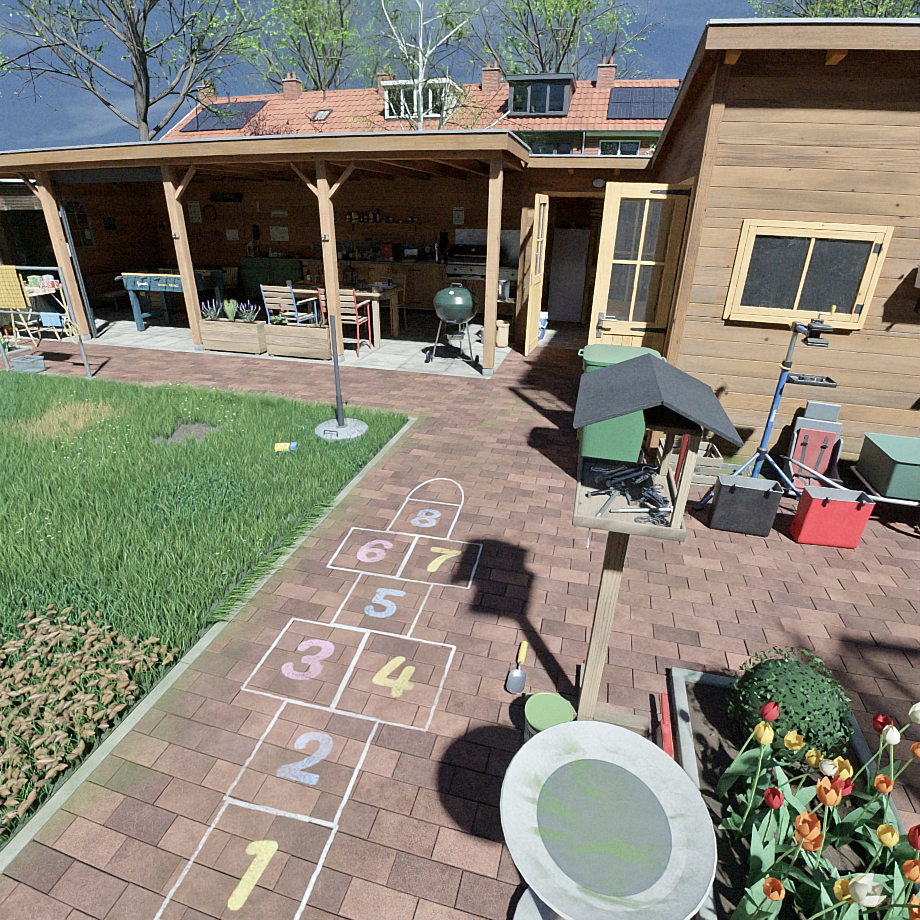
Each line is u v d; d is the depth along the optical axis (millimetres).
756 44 2782
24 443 4108
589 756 1218
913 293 3220
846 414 3628
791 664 1783
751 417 3810
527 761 1185
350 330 8313
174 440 4314
